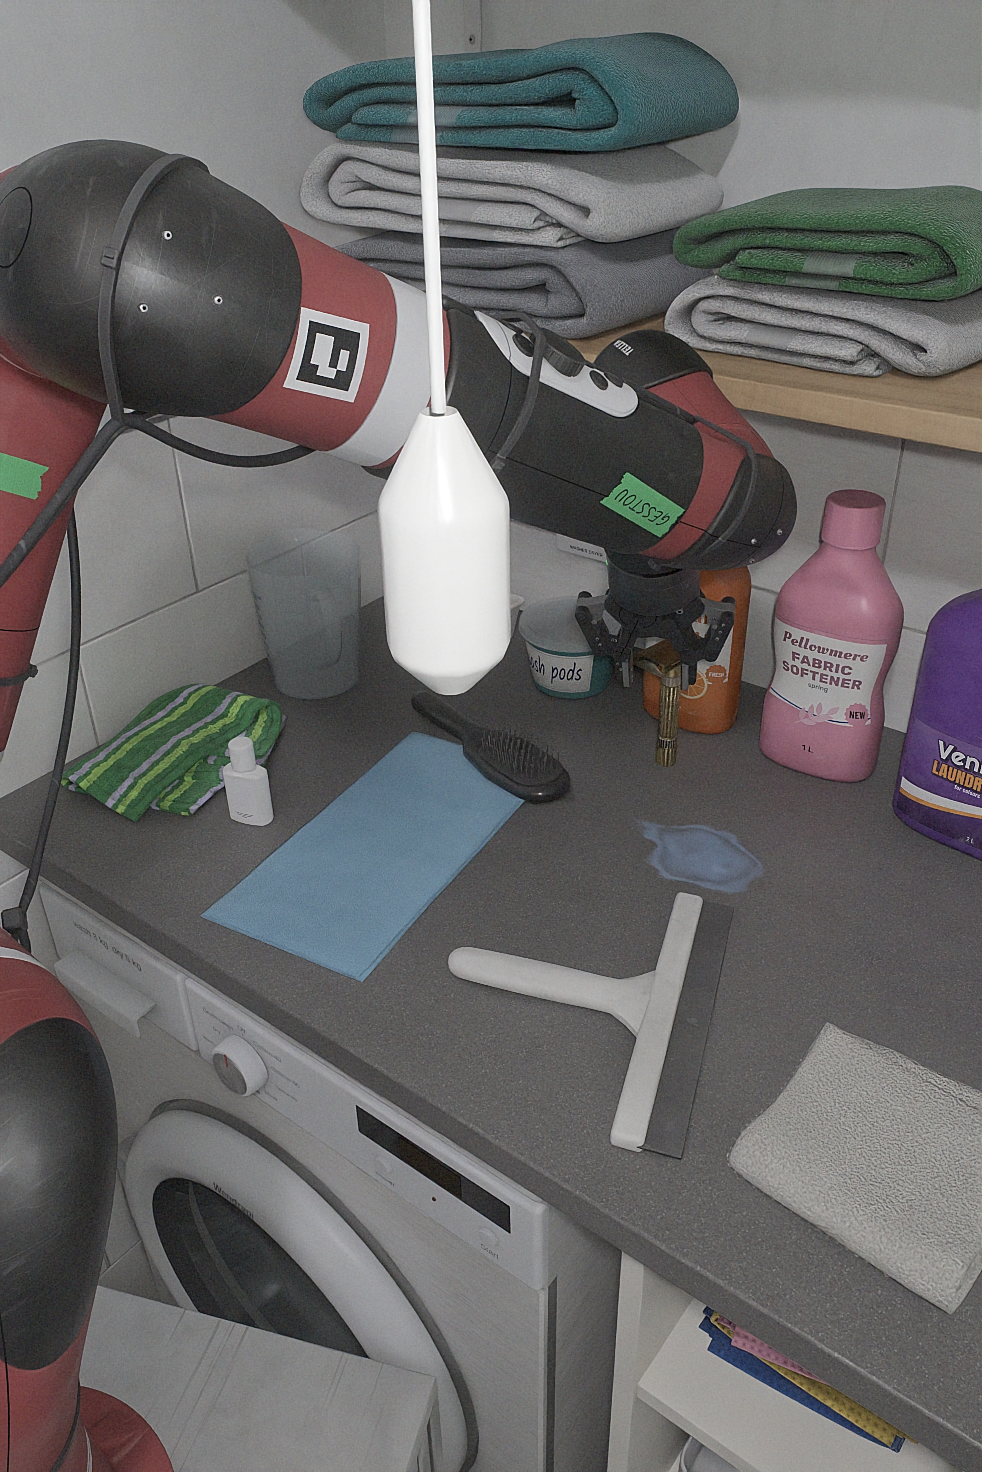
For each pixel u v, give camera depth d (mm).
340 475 1332
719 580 1076
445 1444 1016
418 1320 991
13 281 459
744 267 857
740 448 696
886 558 1096
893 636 1007
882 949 899
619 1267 989
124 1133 1283
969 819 974
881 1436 805
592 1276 937
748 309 872
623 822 1045
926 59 908
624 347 784
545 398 573
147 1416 754
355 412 525
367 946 906
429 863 993
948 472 1026
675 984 852
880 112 945
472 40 1121
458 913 945
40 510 629
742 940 911
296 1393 765
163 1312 814
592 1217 721
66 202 444
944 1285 640
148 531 1141
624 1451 916
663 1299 852
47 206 445
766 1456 822
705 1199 715
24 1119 520
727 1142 751
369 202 998
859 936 912
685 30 1011
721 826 1037
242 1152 1036
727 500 673
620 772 1112
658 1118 758
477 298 976
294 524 1298
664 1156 742
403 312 525
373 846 1017
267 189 1141
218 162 1087
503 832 1036
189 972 986
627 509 633
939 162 934
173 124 1038
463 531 184
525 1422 968
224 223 467
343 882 976
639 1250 705
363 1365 780
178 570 1186
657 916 937
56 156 459
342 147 995
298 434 533
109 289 447
